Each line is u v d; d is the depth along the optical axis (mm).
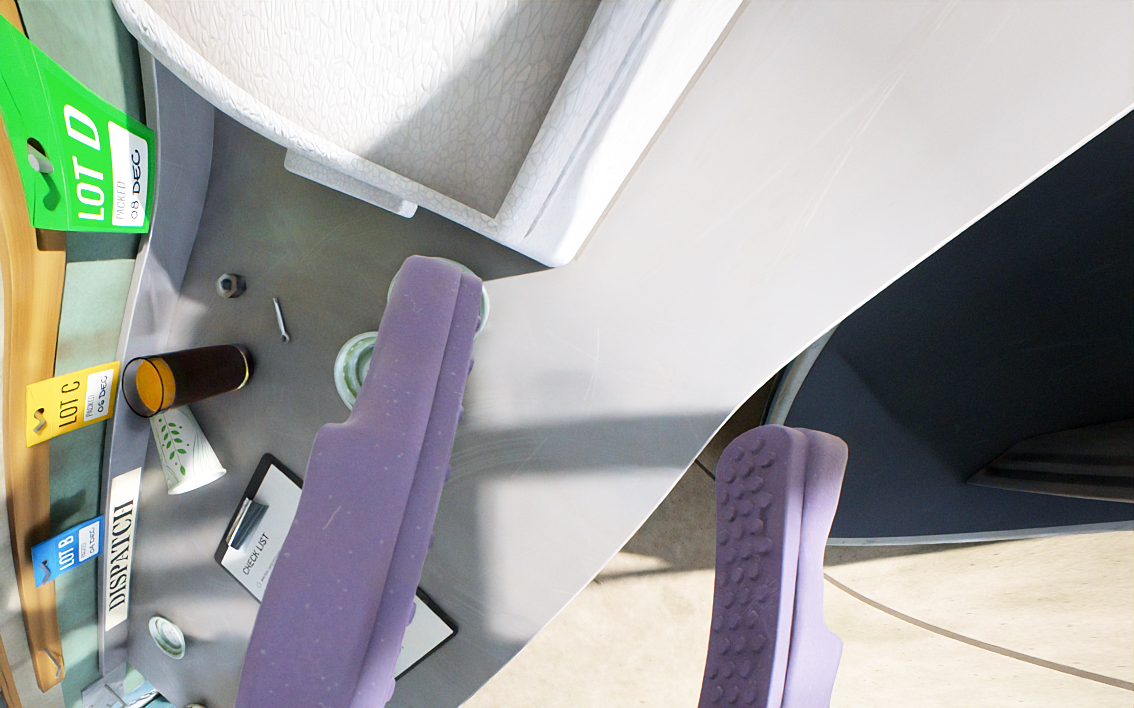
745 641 61
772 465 60
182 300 539
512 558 500
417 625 616
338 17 181
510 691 1690
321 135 201
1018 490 557
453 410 53
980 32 215
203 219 448
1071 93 213
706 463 930
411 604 51
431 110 175
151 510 813
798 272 244
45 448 574
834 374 606
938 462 609
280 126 210
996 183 221
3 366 442
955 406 585
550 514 449
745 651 61
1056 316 547
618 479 389
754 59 231
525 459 435
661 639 1253
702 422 309
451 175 183
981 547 759
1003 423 582
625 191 261
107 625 1012
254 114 214
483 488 477
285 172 370
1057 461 543
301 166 263
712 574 1060
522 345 372
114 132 314
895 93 222
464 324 54
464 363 54
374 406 52
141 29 230
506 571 512
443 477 52
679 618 1186
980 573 774
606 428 370
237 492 677
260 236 431
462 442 463
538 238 217
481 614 559
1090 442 532
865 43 221
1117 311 539
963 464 603
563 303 324
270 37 196
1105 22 209
